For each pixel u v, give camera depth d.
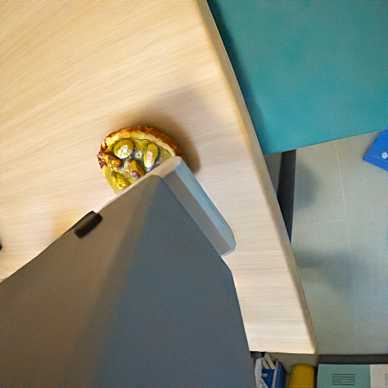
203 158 0.204
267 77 0.424
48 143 0.239
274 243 0.236
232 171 0.204
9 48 0.189
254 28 0.384
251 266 0.263
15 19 0.172
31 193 0.293
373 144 0.862
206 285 0.051
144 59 0.170
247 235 0.239
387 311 1.362
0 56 0.195
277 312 0.300
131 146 0.196
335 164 0.961
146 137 0.193
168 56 0.165
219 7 0.378
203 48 0.156
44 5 0.162
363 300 1.358
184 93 0.177
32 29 0.175
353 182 0.981
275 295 0.281
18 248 0.389
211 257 0.065
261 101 0.451
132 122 0.202
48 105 0.213
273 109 0.453
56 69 0.190
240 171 0.202
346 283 1.315
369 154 0.885
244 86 0.443
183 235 0.056
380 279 1.234
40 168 0.263
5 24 0.176
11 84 0.209
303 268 1.333
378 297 1.314
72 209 0.288
